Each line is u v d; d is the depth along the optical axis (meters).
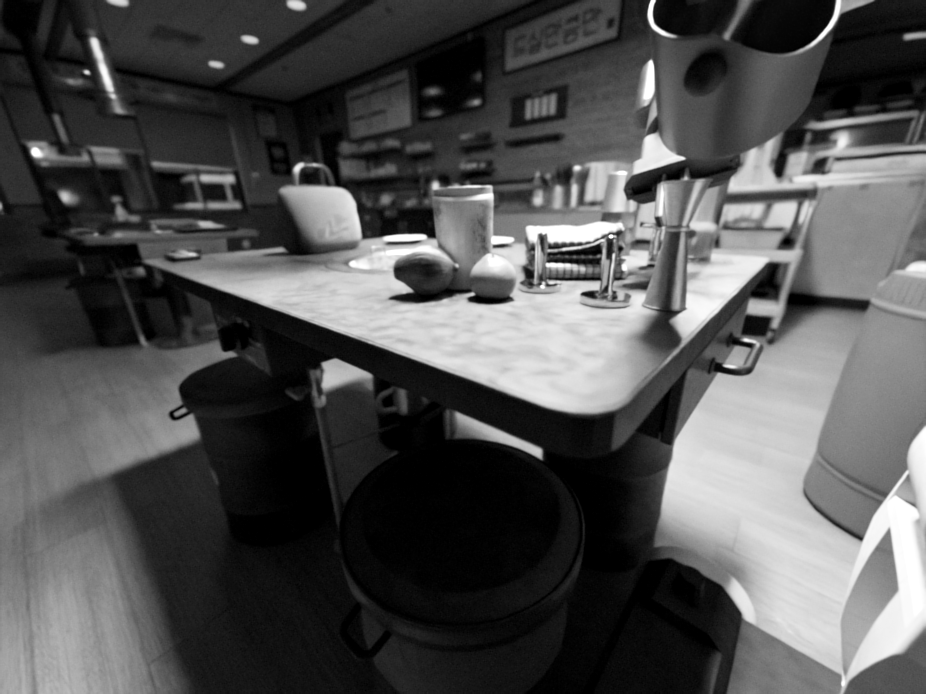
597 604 0.848
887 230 2.752
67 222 3.510
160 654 0.784
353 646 0.407
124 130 5.710
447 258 0.471
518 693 0.462
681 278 0.394
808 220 2.047
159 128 5.979
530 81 4.086
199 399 0.862
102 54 2.081
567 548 0.461
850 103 6.316
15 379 2.112
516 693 0.461
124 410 1.747
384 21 4.205
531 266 0.605
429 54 4.850
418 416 0.706
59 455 1.439
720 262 0.701
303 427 0.979
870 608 0.377
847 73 6.254
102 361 2.335
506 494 0.537
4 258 5.196
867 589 0.374
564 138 4.014
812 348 2.239
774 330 2.279
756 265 0.658
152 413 1.714
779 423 1.509
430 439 0.958
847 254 2.910
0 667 0.771
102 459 1.405
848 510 1.003
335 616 0.839
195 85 6.182
